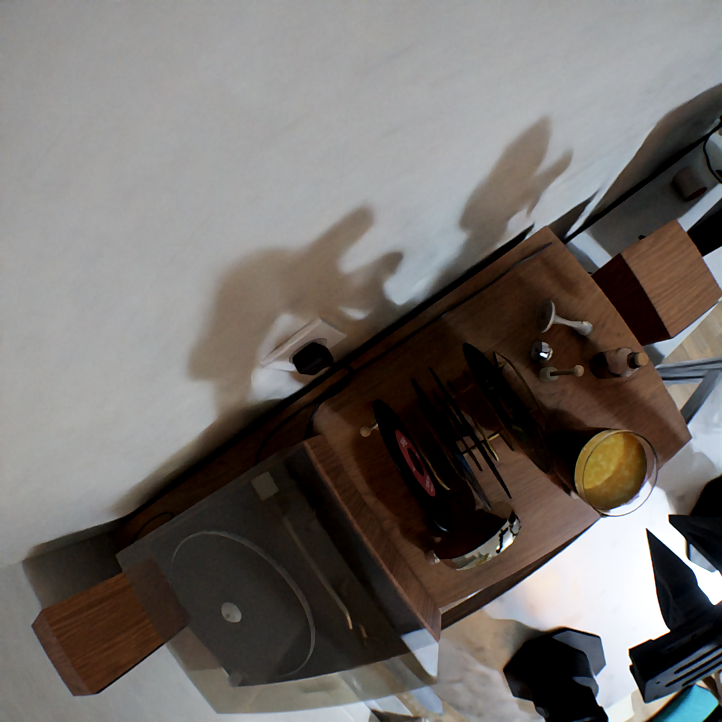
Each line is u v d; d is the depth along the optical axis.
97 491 0.326
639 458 0.226
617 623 0.352
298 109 0.101
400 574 0.349
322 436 0.430
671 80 0.191
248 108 0.090
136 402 0.218
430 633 0.306
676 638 0.077
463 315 0.421
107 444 0.242
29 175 0.057
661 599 0.116
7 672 0.182
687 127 0.385
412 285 0.365
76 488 0.274
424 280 0.373
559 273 0.390
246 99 0.086
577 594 0.386
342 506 0.355
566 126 0.207
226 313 0.199
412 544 0.401
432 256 0.319
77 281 0.103
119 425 0.229
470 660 0.413
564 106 0.178
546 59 0.125
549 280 0.393
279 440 0.471
